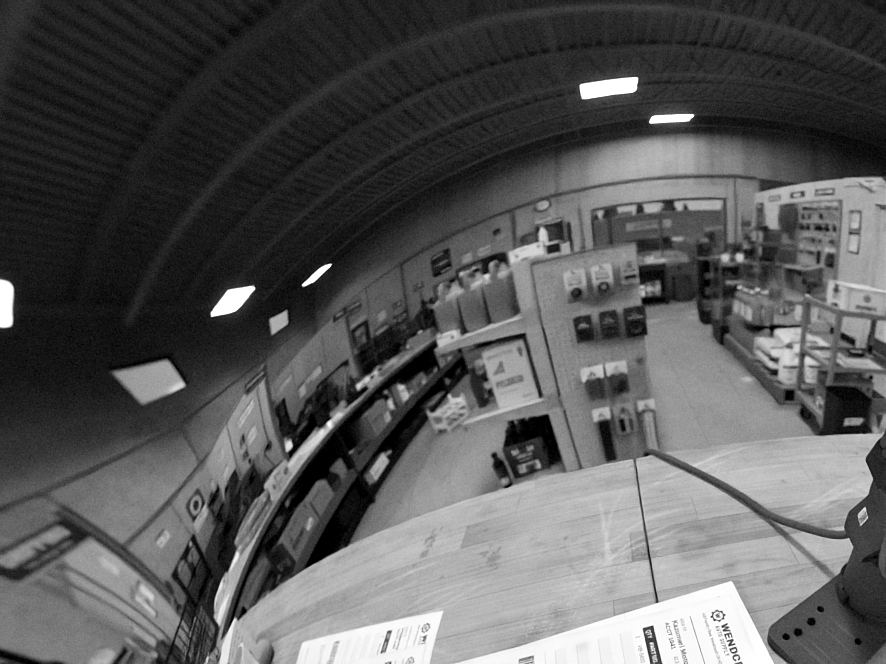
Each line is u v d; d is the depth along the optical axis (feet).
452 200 6.311
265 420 3.998
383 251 6.536
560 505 1.301
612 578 1.088
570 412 4.865
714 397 8.666
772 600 1.033
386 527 6.333
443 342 3.362
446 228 8.648
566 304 3.551
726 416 7.997
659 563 1.118
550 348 3.982
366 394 5.959
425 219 6.499
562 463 6.069
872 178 5.438
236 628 0.711
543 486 1.381
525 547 1.180
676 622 0.966
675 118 4.469
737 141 8.414
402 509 6.657
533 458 5.726
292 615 1.046
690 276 16.886
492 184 6.908
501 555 1.163
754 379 9.436
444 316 3.148
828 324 12.960
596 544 1.173
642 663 0.899
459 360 11.946
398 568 1.158
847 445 1.519
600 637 0.942
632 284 3.567
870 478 1.374
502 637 0.975
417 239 7.906
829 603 0.983
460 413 9.166
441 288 2.766
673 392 8.937
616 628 0.957
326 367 8.214
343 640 0.965
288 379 6.228
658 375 9.795
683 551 1.145
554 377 4.471
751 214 14.378
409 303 12.356
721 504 1.272
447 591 1.080
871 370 5.948
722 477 1.366
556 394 4.635
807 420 7.909
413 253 8.886
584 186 10.313
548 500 1.324
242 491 4.042
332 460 5.508
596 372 4.219
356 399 5.823
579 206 11.641
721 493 1.308
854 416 5.929
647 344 12.044
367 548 1.250
